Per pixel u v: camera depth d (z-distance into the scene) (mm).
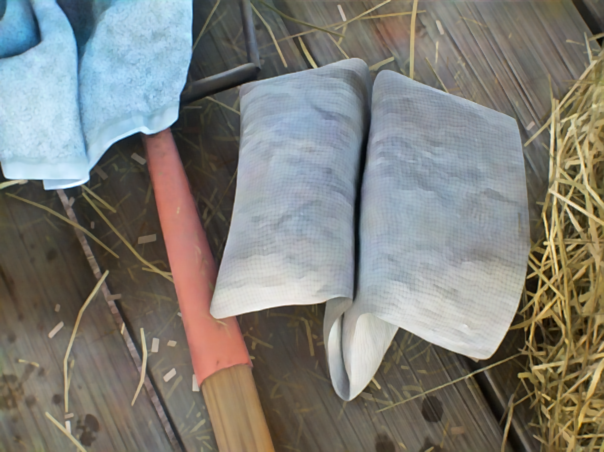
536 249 856
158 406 1810
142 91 903
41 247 899
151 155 896
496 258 842
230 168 924
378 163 859
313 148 857
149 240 900
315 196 834
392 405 861
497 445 860
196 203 914
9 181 915
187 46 916
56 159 872
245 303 836
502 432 864
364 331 817
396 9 968
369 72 914
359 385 847
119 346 876
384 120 876
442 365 878
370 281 808
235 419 827
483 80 950
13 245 899
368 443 859
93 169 922
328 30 956
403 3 970
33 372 869
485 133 884
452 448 859
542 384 864
